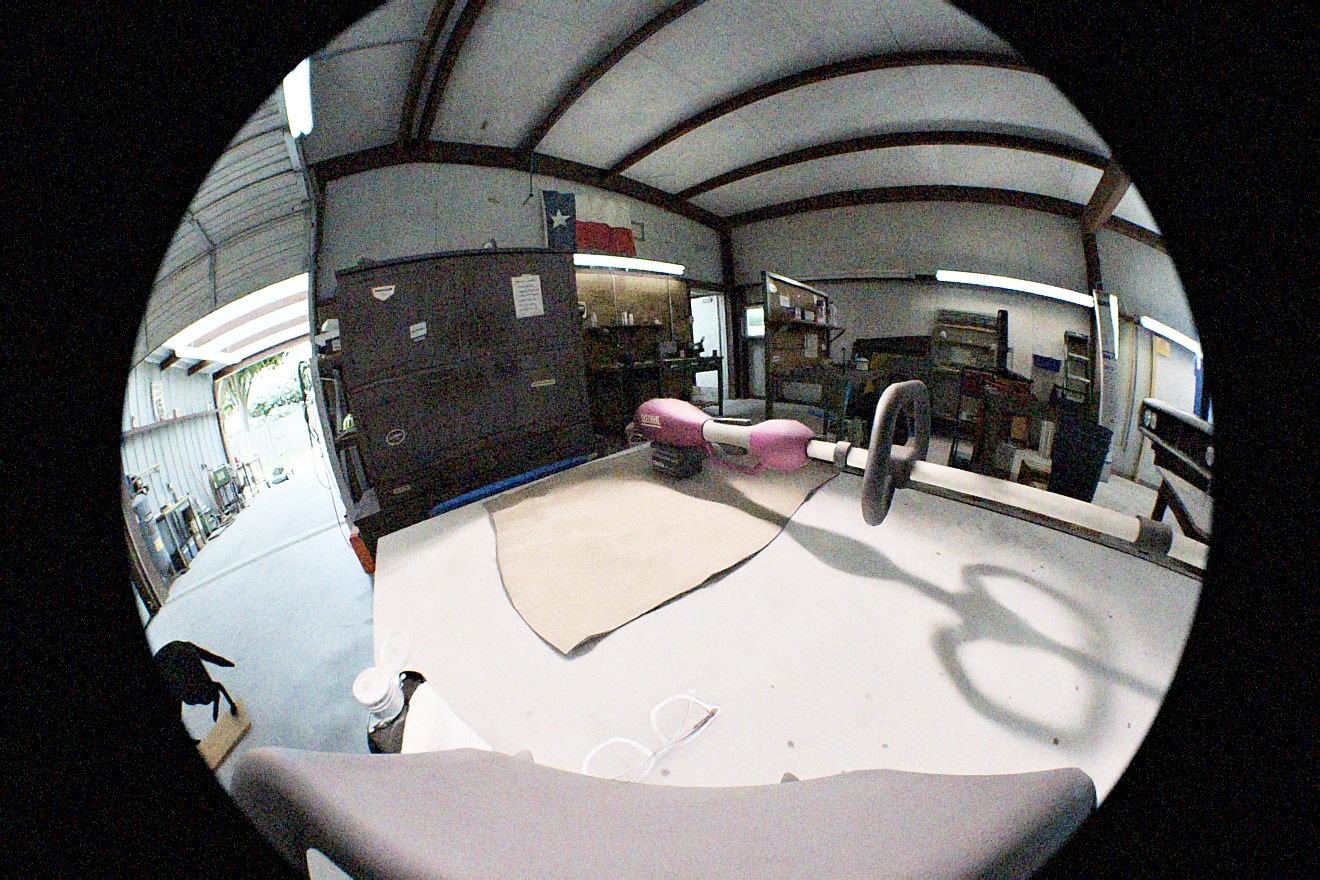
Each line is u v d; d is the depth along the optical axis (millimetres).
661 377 3952
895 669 249
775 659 299
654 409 737
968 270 2680
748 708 249
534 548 501
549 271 1336
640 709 258
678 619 371
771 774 182
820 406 5077
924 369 3478
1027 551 335
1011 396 1333
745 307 5536
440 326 1076
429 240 2328
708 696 267
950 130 1215
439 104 1224
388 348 944
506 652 320
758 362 5874
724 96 1797
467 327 1169
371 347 891
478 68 954
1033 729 106
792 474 742
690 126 2209
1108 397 1318
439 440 1193
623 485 752
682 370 4160
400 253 2164
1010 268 2170
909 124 1439
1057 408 1037
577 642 328
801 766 183
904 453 341
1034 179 1007
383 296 862
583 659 317
